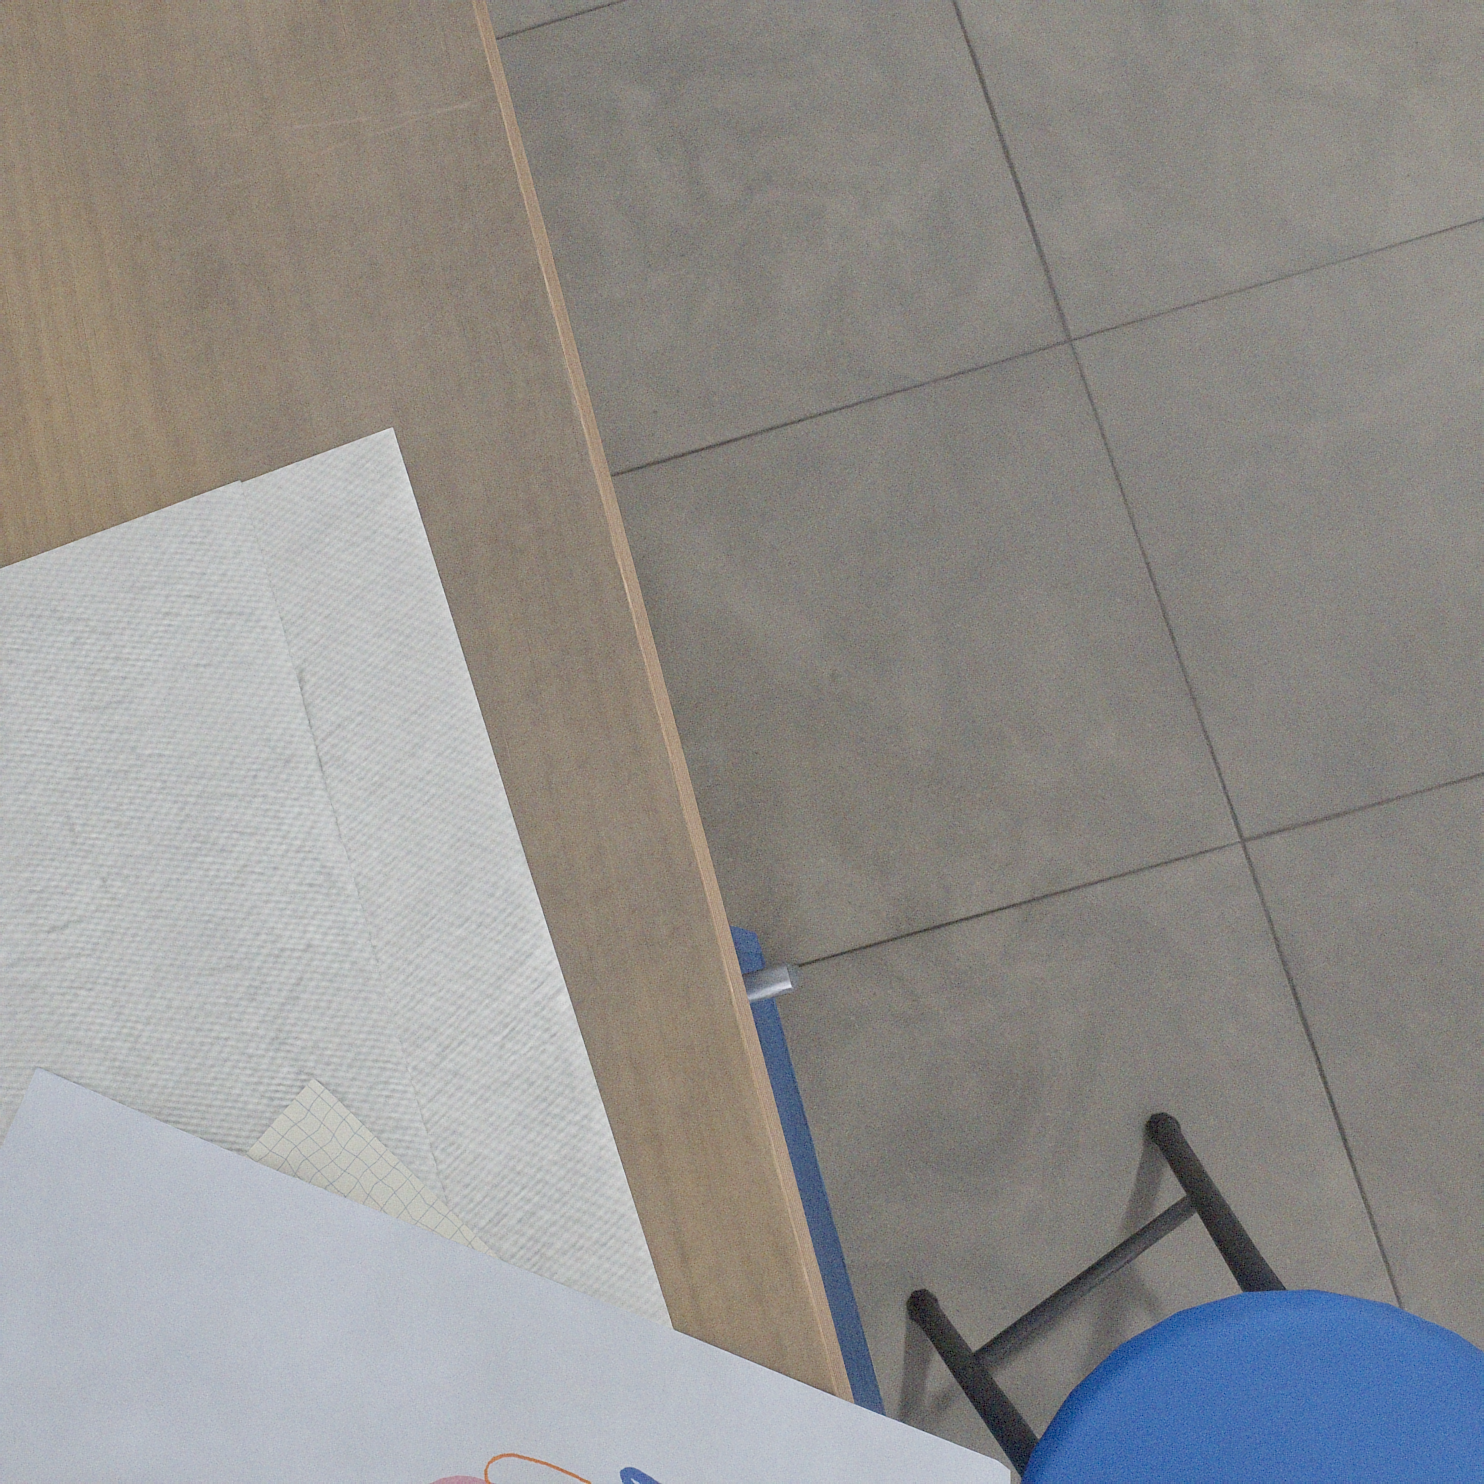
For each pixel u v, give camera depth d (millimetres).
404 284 408
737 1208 353
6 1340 361
